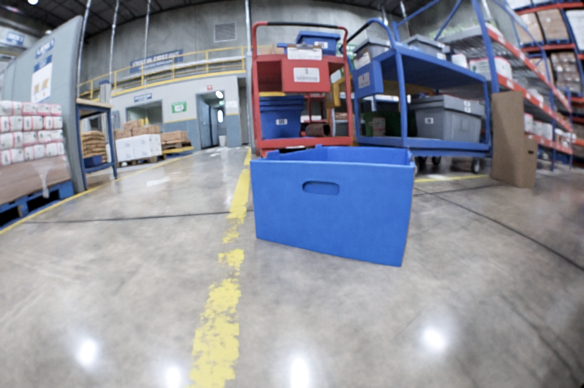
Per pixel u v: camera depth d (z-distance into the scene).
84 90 9.878
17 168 0.839
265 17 9.868
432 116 1.299
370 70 1.228
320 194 0.499
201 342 0.279
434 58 1.013
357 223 0.454
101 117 4.937
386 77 1.569
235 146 7.933
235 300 0.378
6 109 0.669
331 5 9.783
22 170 0.889
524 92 1.040
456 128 1.209
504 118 0.926
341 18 10.040
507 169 0.972
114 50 9.491
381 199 0.414
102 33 9.005
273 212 0.576
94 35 8.929
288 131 1.861
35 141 1.022
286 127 1.848
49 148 1.185
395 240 0.415
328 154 1.053
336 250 0.501
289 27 10.111
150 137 3.985
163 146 5.121
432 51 1.240
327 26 1.131
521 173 0.826
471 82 1.187
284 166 0.525
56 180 1.268
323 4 9.756
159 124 10.987
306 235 0.536
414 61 1.081
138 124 3.903
